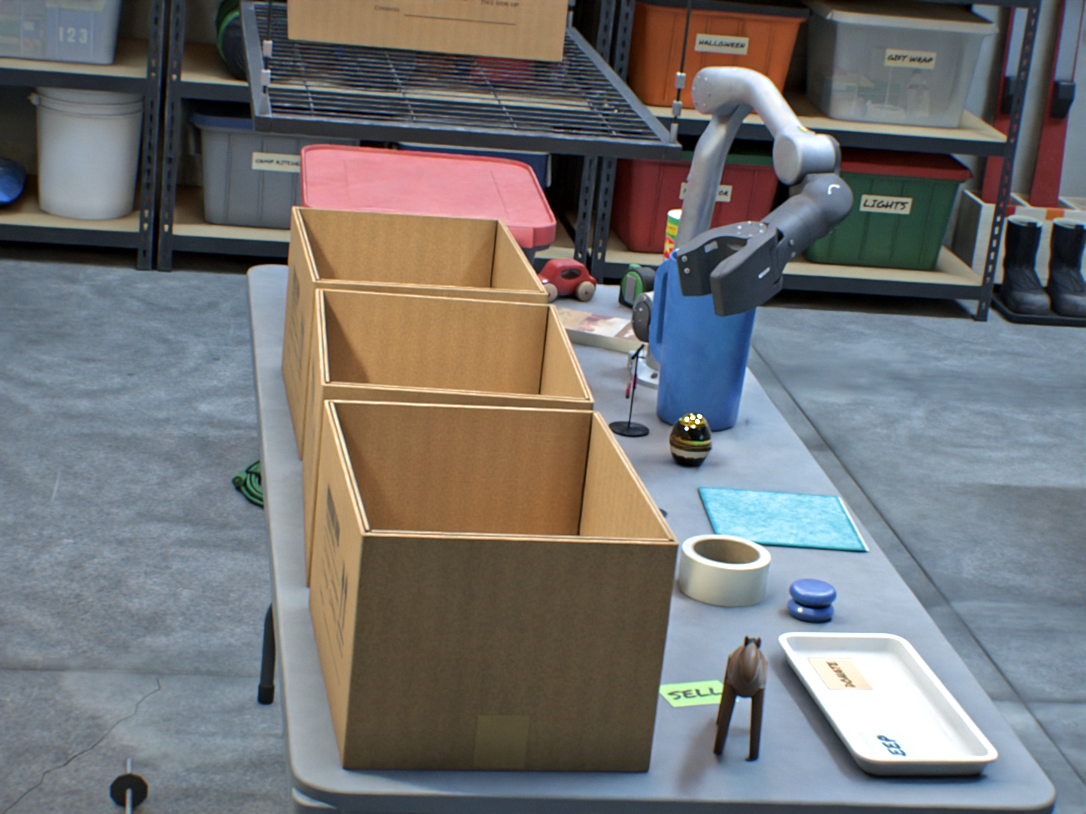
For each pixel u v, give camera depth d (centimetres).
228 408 540.9
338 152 373.2
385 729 218.0
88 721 383.8
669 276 322.5
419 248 329.1
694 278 299.4
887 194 679.2
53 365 557.6
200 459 506.7
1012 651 452.0
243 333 598.1
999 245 677.6
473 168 372.9
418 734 218.8
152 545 457.9
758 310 671.3
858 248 685.3
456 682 217.7
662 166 665.5
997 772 232.6
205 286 635.6
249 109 658.4
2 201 641.4
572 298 384.7
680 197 670.2
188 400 543.4
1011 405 607.8
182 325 599.2
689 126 652.6
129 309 607.8
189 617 427.3
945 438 575.4
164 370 562.7
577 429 251.7
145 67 640.4
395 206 342.5
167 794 363.1
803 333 653.0
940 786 228.3
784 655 254.7
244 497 487.8
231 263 660.7
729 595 265.6
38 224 636.9
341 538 226.0
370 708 217.0
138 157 694.5
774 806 222.0
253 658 413.4
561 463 252.6
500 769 221.6
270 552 271.8
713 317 319.1
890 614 269.0
